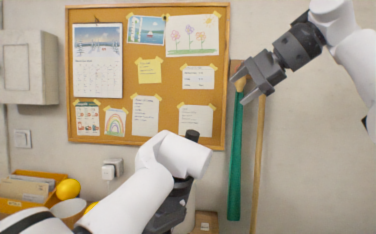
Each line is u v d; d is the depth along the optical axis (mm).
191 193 534
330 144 646
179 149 336
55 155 735
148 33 650
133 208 216
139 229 213
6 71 636
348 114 632
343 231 670
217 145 667
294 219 681
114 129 691
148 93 670
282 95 645
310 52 354
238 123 625
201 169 317
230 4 631
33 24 694
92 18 661
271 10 623
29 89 633
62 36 689
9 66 634
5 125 732
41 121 727
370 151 637
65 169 737
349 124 635
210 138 666
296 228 683
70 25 670
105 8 654
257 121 660
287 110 648
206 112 659
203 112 659
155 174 267
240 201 629
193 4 624
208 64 644
